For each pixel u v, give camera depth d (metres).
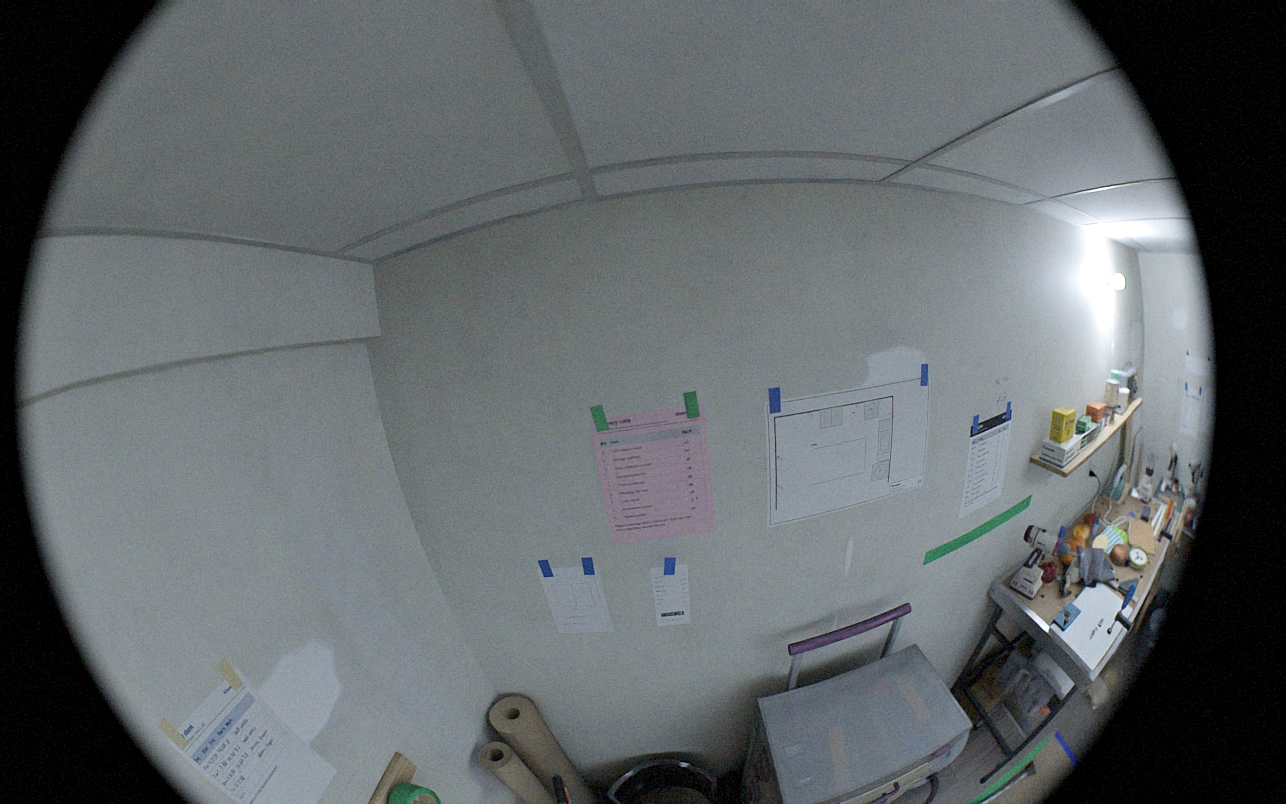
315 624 0.399
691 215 0.635
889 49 0.181
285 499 0.428
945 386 0.648
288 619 0.348
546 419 0.712
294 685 0.291
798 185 0.608
